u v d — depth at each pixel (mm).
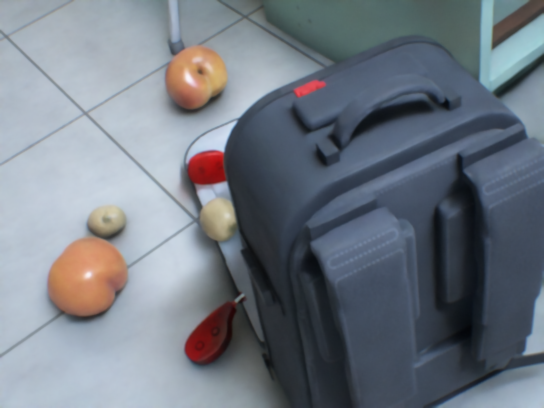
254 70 1120
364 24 978
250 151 515
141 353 820
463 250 520
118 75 1171
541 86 990
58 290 819
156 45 1207
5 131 1126
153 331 836
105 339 840
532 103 972
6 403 807
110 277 832
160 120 1080
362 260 452
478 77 852
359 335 492
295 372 613
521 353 717
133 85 1147
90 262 821
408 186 477
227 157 541
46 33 1289
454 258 523
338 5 1002
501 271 515
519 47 899
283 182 483
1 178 1055
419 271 538
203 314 840
